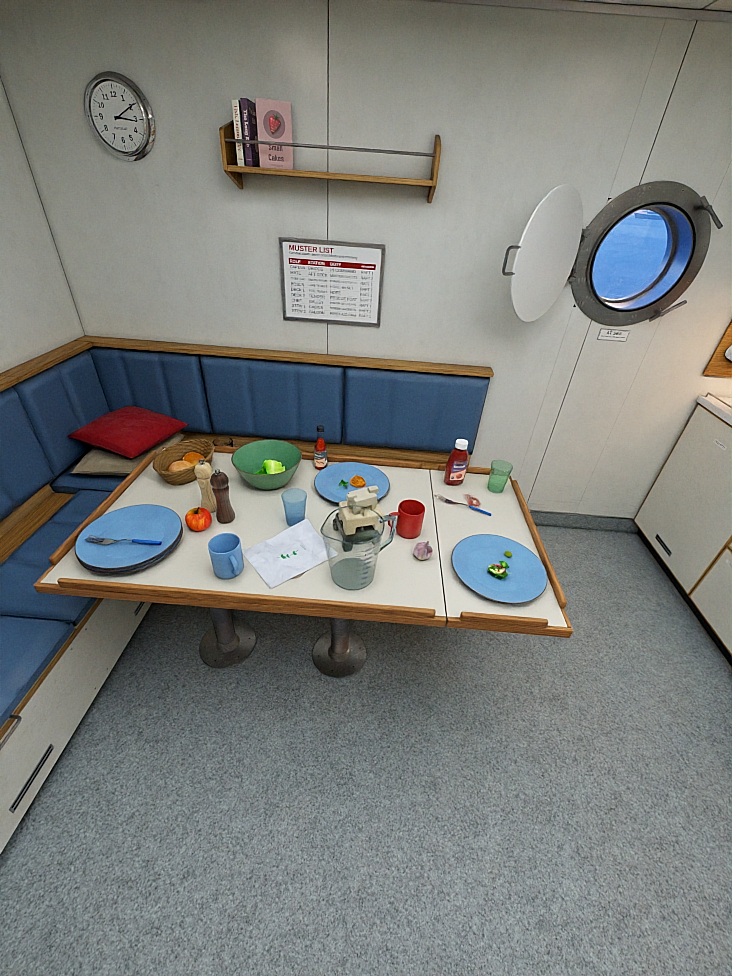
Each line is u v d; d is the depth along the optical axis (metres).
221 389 2.080
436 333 1.949
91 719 1.500
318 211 1.698
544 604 1.114
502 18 1.364
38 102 1.550
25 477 1.670
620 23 1.356
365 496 1.166
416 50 1.417
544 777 1.436
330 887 1.176
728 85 1.425
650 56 1.395
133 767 1.386
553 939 1.119
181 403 2.136
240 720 1.528
